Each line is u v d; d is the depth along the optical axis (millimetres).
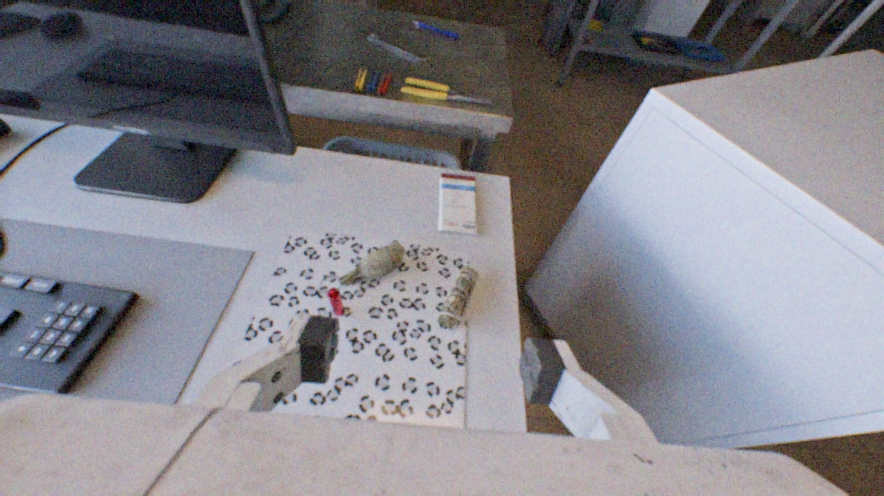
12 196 549
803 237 507
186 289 487
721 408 700
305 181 648
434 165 1850
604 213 831
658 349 800
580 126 2276
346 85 672
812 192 495
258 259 533
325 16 859
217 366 431
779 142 575
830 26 4432
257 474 63
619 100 2571
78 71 478
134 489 58
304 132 1890
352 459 68
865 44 4291
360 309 501
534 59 2837
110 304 447
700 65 2409
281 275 519
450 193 661
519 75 2626
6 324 417
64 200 557
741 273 596
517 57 2821
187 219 563
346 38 797
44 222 528
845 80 795
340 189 646
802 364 552
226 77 468
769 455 85
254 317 474
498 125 685
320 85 660
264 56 443
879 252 443
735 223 582
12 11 420
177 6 401
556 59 2890
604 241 856
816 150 573
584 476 72
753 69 3297
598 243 876
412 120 723
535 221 1681
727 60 3362
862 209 484
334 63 719
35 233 512
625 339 885
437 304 521
